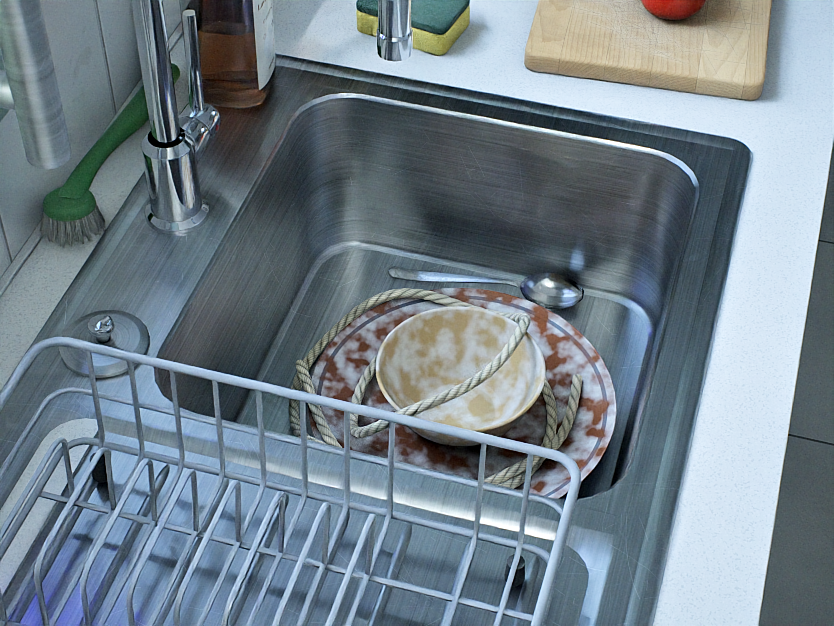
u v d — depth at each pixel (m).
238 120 1.317
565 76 1.369
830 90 1.356
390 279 1.423
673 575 0.986
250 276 1.278
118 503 0.907
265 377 1.335
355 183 1.409
